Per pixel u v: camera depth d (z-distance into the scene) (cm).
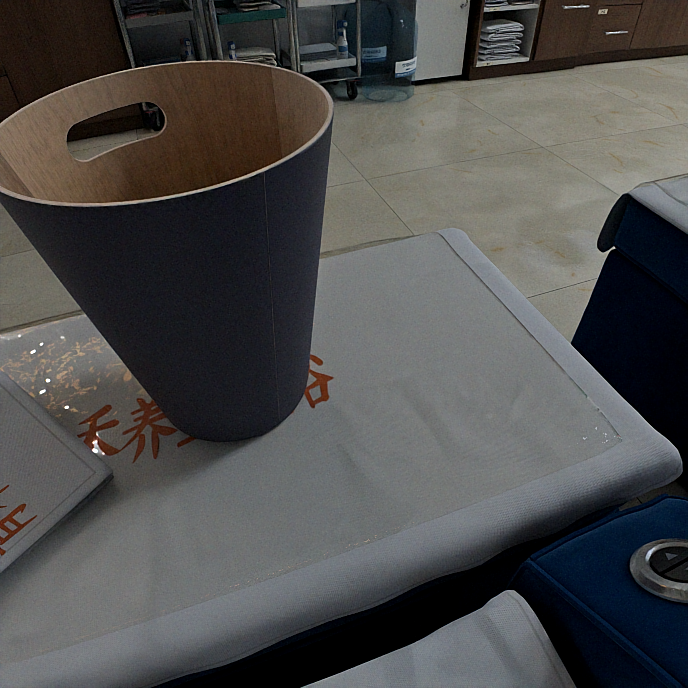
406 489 43.0
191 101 40.9
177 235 25.7
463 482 43.3
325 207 165.7
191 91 40.4
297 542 40.0
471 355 54.5
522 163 186.9
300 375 45.6
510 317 58.6
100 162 39.8
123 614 36.0
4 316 129.6
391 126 216.2
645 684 27.0
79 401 51.1
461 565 41.7
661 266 79.6
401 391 51.0
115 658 33.8
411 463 44.9
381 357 54.6
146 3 201.4
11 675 32.7
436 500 42.2
